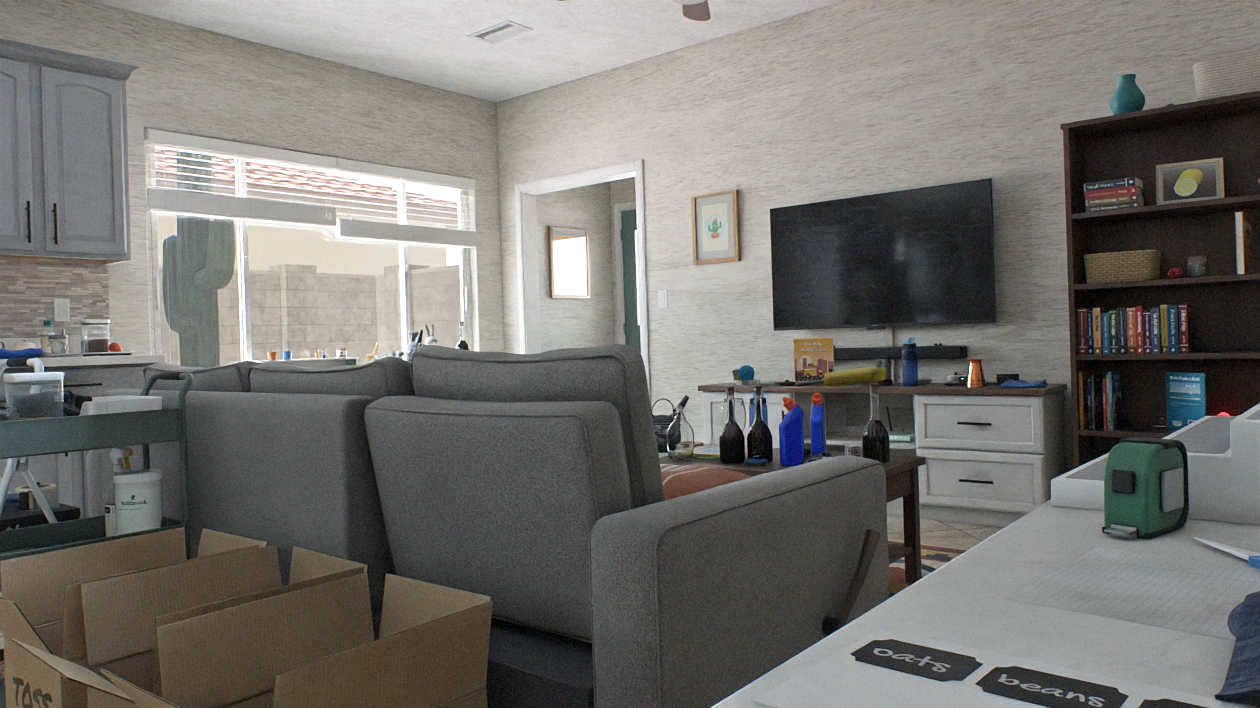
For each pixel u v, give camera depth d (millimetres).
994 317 4264
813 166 4970
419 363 2037
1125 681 405
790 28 5044
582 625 1649
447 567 1876
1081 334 3864
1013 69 4273
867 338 4786
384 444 1939
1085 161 4059
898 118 4648
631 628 1443
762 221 5190
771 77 5130
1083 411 3864
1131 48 3948
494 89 6298
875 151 4733
